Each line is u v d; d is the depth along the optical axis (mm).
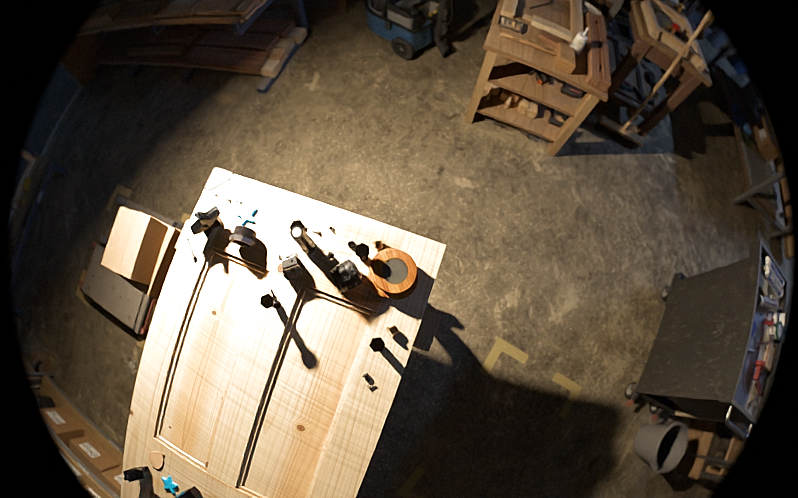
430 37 1877
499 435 1475
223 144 1785
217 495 671
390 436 1461
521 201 1765
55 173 1716
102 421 1339
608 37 1896
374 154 1793
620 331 1616
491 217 1735
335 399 776
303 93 1883
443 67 1971
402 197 1740
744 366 806
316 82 1906
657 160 1910
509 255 1691
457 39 2049
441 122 1861
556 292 1655
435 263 849
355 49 1986
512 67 1531
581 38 1188
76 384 1372
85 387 1378
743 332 833
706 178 1923
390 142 1815
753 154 1774
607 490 1384
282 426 751
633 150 1910
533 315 1623
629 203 1806
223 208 862
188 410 740
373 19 1814
